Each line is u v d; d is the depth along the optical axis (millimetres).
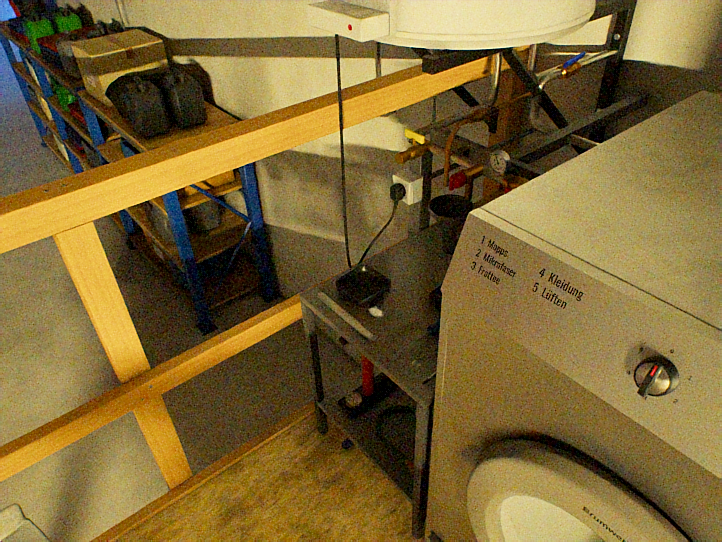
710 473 603
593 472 719
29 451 1187
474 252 804
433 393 1130
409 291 1384
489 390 864
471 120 1272
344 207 1406
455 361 905
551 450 772
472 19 1031
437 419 1035
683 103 1087
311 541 1466
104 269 1138
